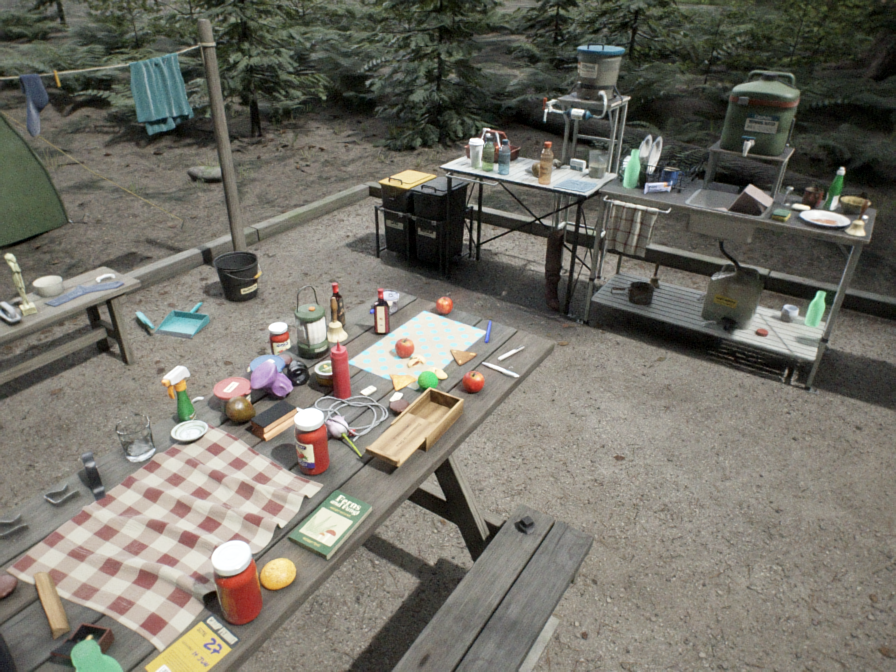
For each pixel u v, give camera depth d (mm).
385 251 4910
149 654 1264
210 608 1344
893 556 2421
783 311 3621
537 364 2213
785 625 2163
